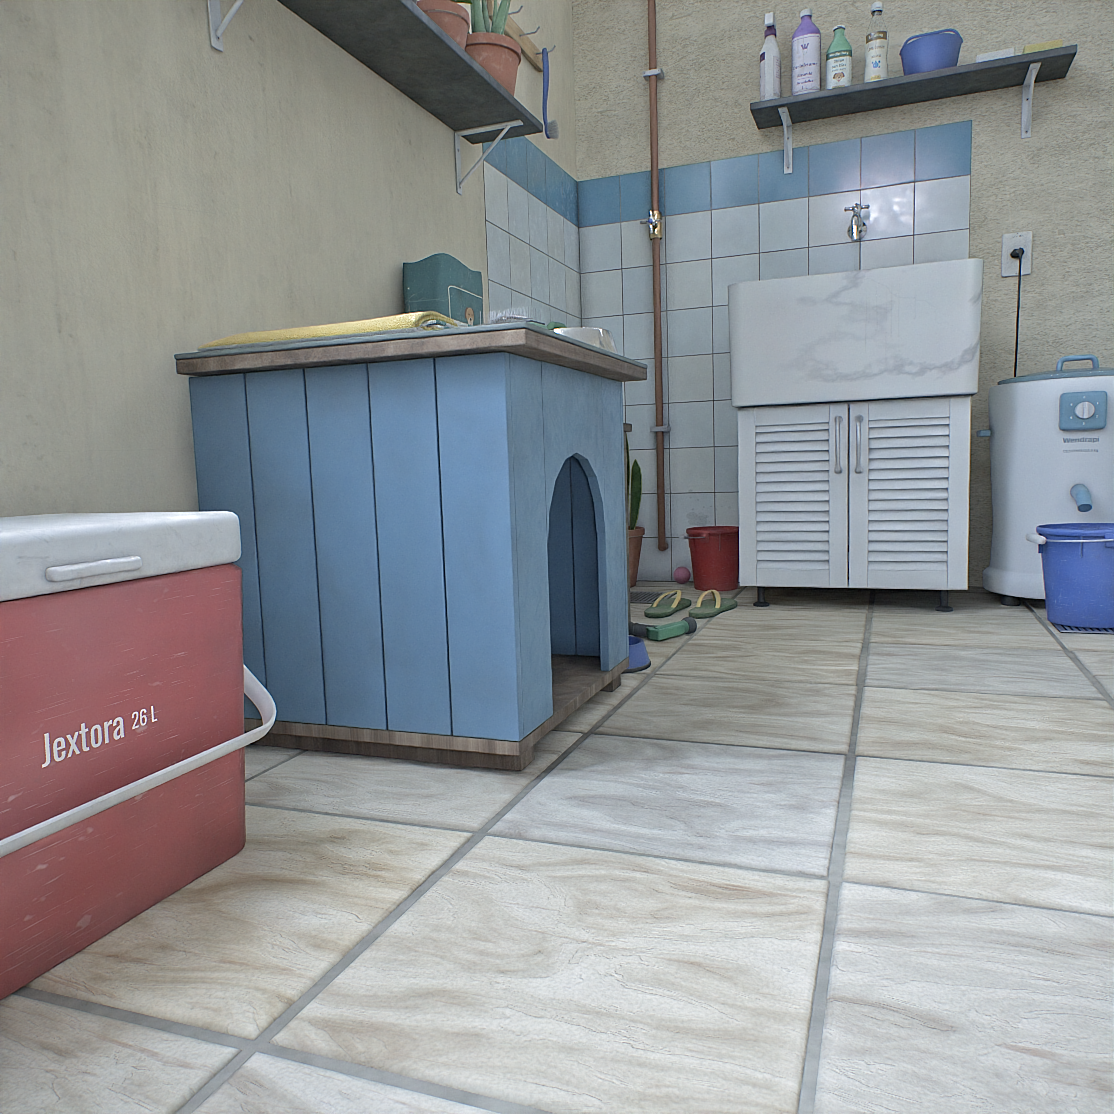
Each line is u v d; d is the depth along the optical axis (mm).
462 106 1963
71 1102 591
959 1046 615
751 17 2687
